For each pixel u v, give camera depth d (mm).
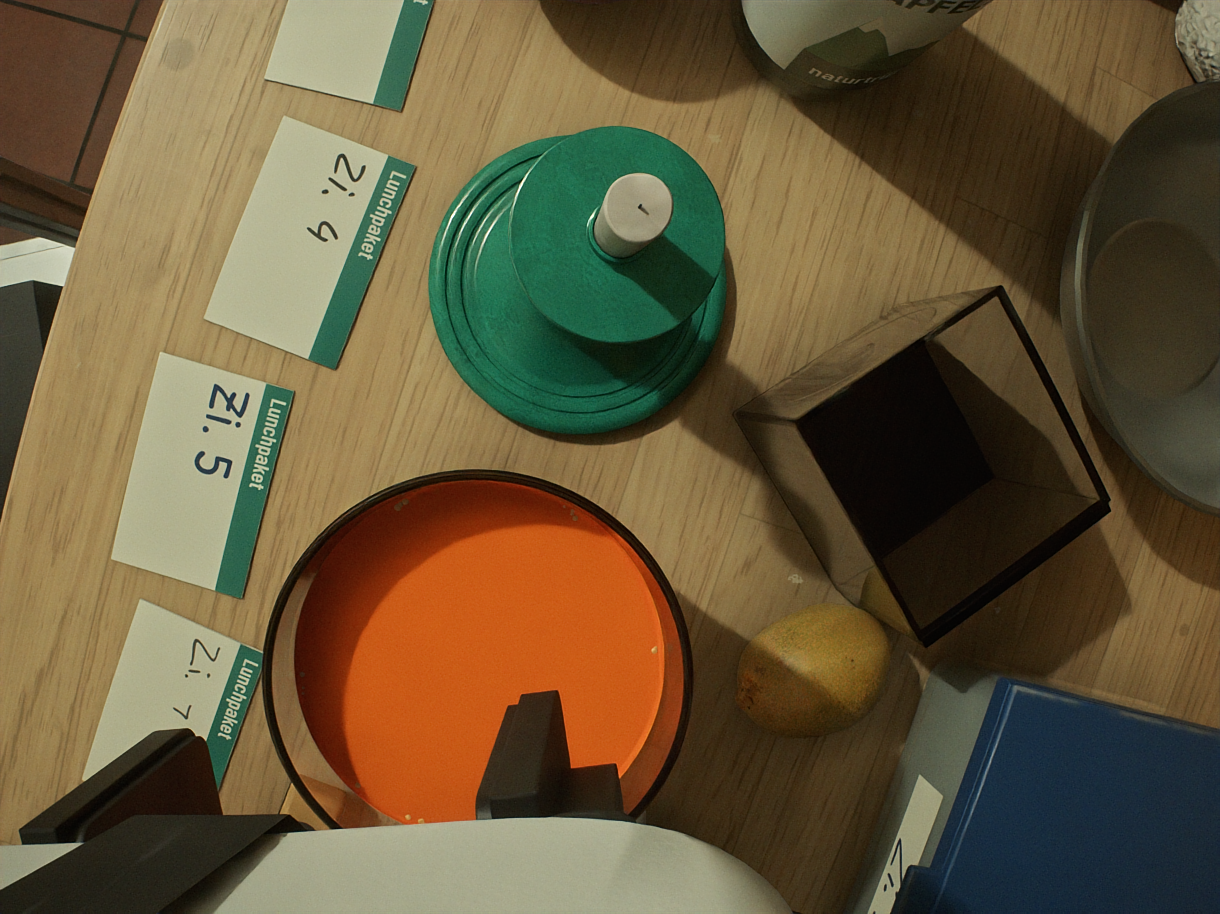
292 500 331
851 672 315
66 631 324
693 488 349
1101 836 306
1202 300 366
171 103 313
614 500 346
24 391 878
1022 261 358
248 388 325
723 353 346
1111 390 356
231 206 319
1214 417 360
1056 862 305
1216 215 356
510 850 58
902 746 369
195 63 313
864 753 367
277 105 318
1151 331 364
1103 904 310
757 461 351
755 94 339
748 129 340
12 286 867
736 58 337
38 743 326
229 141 317
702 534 351
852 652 316
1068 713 300
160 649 328
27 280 961
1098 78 356
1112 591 376
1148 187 348
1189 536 378
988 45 349
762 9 298
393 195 325
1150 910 313
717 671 356
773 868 367
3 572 319
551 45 329
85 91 1085
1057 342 363
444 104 326
